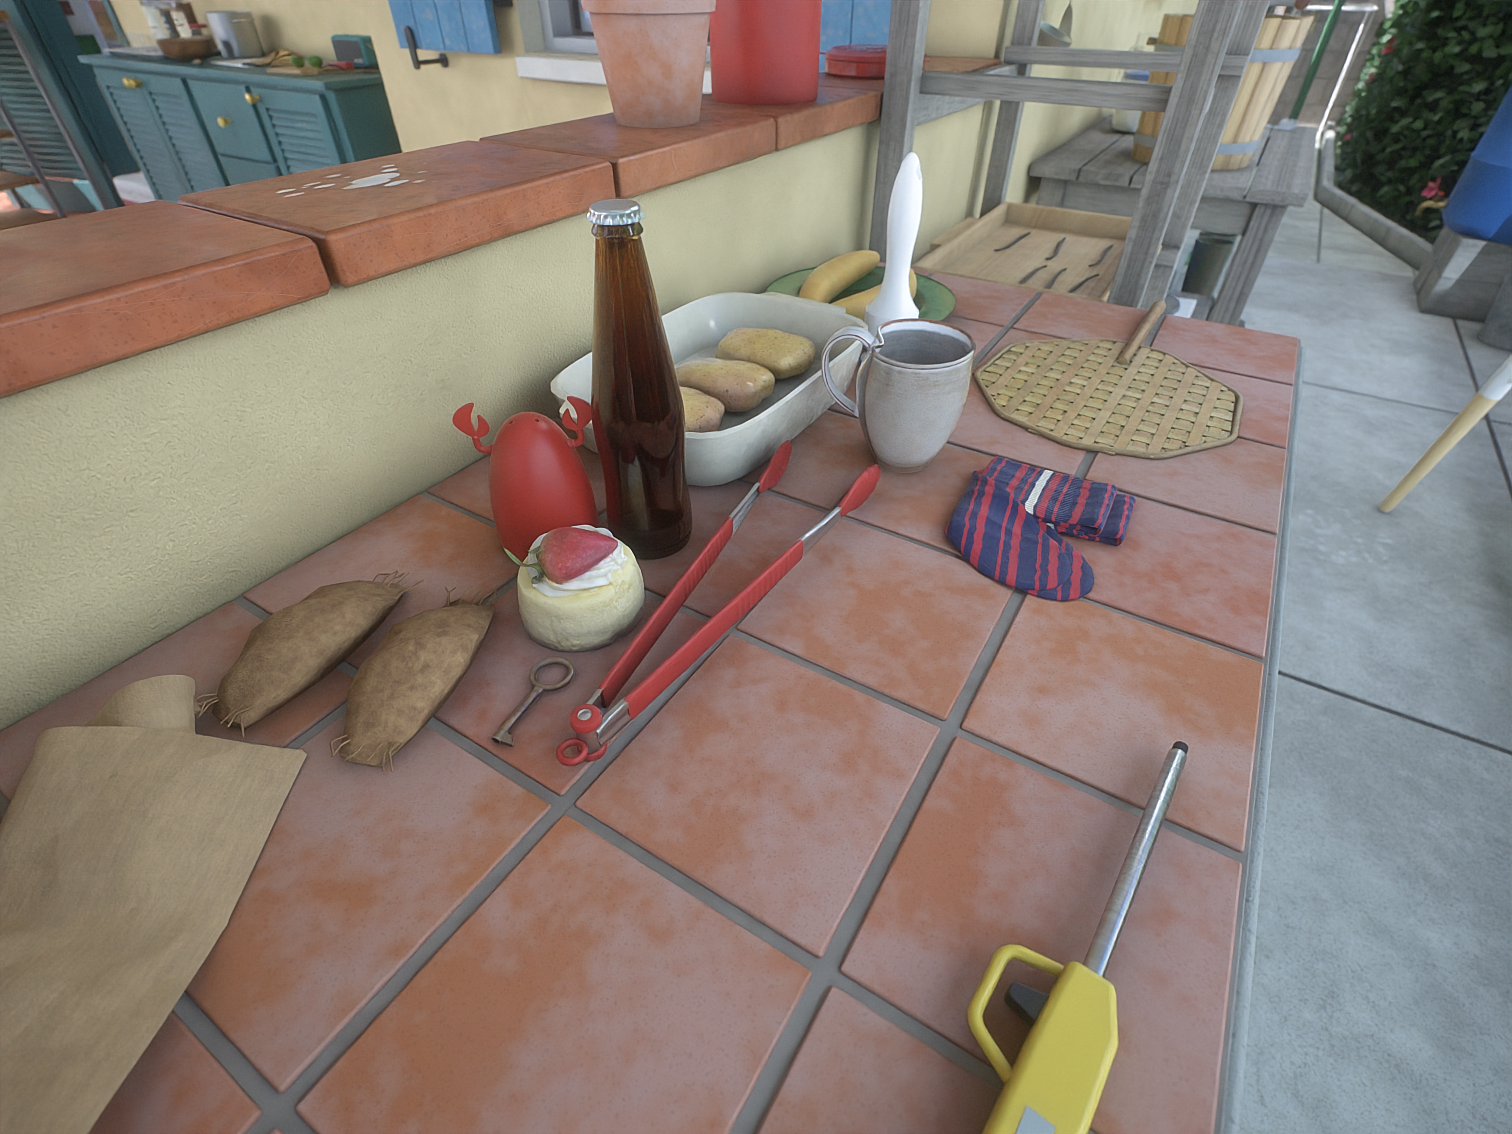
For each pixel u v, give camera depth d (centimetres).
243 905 32.6
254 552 49.3
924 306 86.1
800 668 43.7
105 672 43.4
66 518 39.9
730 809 36.4
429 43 191.9
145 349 38.9
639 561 51.7
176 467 43.6
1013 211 146.6
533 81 191.2
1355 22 617.4
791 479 60.0
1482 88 352.1
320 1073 27.8
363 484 54.6
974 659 44.4
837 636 45.8
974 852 34.7
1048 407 69.1
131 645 44.8
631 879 33.6
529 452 46.7
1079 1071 25.9
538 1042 28.4
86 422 39.2
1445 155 375.7
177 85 259.7
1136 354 78.9
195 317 40.1
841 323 73.5
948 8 135.0
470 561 51.5
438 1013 29.2
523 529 48.9
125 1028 27.5
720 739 39.7
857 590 49.2
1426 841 121.4
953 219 146.9
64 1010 27.5
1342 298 323.8
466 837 35.1
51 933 30.5
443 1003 29.5
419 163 60.6
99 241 43.0
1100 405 69.5
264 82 232.7
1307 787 129.4
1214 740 39.7
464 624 43.6
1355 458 217.1
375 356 52.0
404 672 40.0
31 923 30.8
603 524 55.1
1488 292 295.6
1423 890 114.9
